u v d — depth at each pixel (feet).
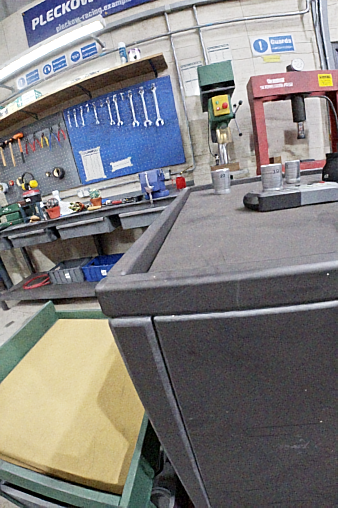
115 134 6.383
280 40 4.698
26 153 6.914
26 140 6.741
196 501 0.581
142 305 0.264
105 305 0.273
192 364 0.291
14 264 9.173
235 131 5.919
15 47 5.641
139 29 5.142
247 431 0.343
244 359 0.273
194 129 6.075
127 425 1.186
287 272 0.220
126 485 0.712
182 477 0.482
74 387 1.509
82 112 6.239
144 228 7.525
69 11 5.007
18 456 1.015
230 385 0.297
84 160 6.835
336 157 0.893
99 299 0.272
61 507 1.191
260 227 0.486
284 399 0.296
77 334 2.137
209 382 0.301
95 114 6.169
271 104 5.467
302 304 0.235
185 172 6.601
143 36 5.218
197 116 5.922
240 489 0.484
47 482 0.728
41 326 2.249
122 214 5.014
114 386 1.479
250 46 4.932
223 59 5.187
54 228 5.897
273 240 0.398
